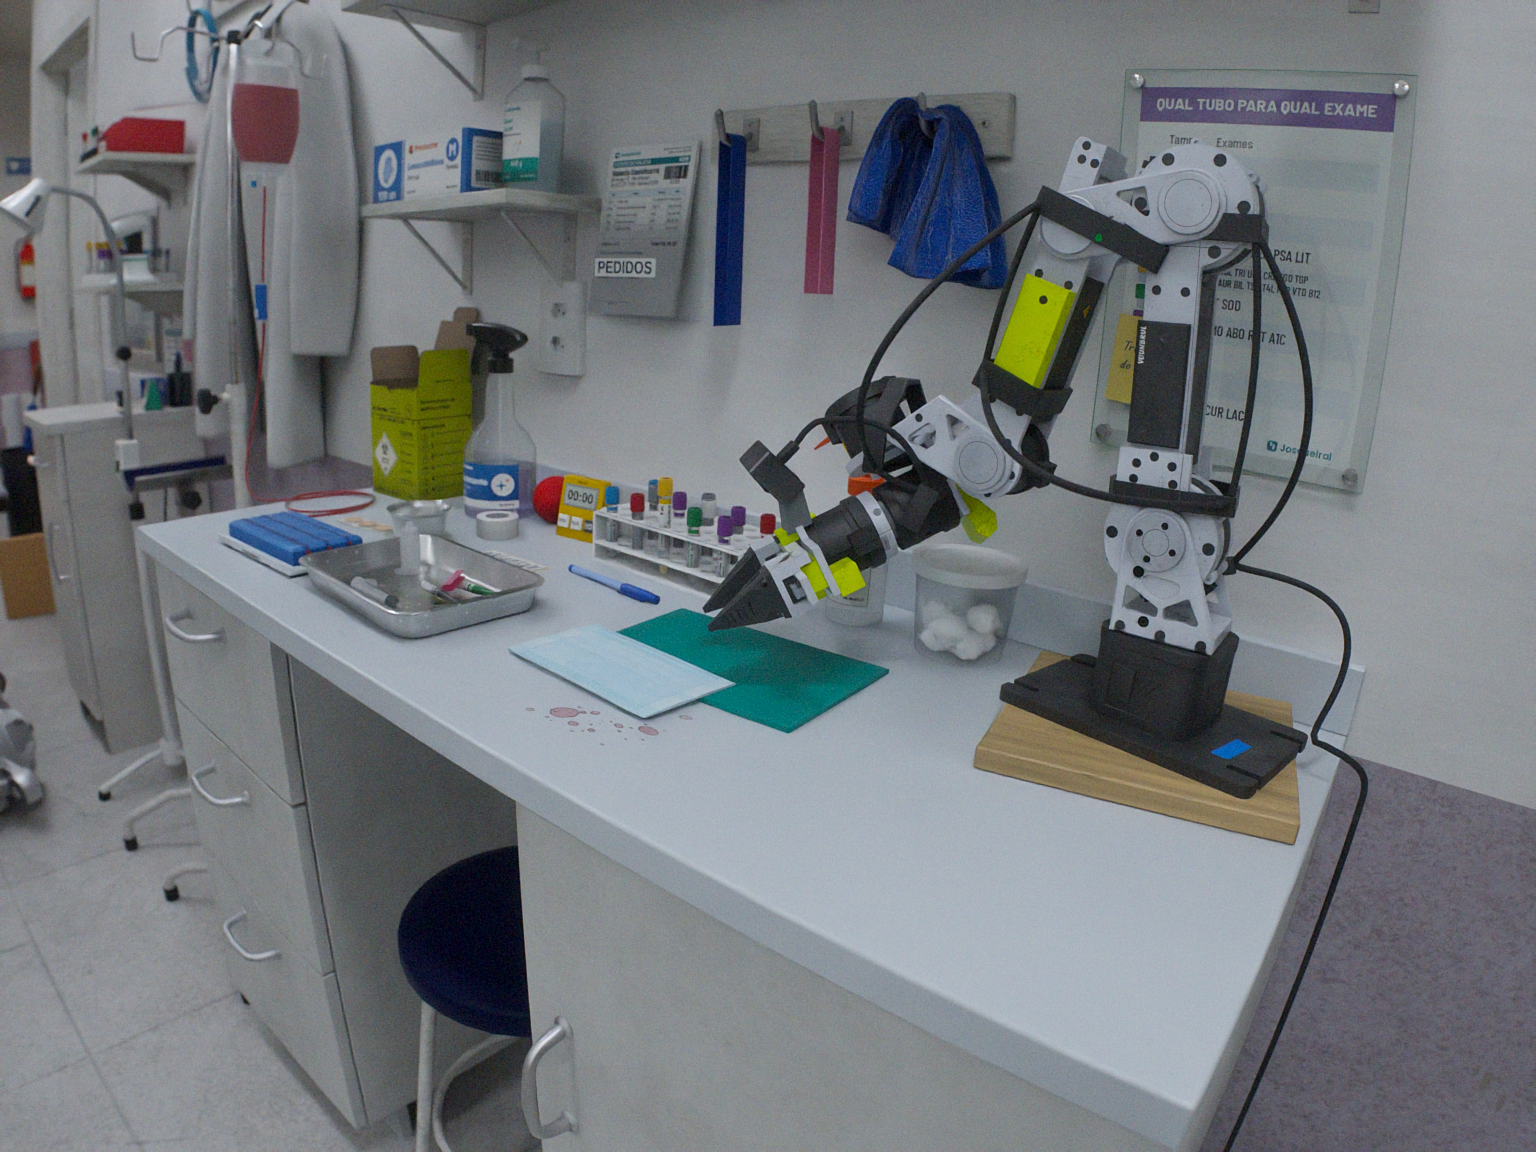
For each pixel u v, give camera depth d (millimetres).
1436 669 671
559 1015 694
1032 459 706
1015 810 596
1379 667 701
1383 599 691
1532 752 629
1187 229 566
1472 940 676
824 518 766
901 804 599
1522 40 534
